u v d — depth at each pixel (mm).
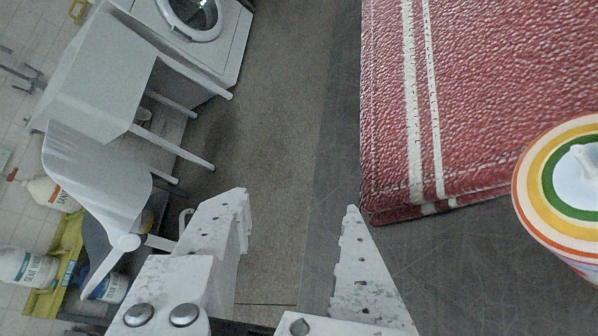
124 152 2506
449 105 196
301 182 1704
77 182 1328
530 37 180
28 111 2174
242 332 90
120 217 1413
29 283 1846
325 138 267
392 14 253
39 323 2003
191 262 100
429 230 187
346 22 306
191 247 121
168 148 2112
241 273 1739
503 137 168
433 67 213
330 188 245
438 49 216
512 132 166
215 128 2510
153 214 2273
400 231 197
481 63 193
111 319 2126
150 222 2232
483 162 170
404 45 234
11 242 1994
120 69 1979
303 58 2106
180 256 102
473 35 203
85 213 1834
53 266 1903
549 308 142
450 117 193
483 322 155
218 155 2334
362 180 214
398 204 191
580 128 103
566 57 165
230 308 123
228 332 90
